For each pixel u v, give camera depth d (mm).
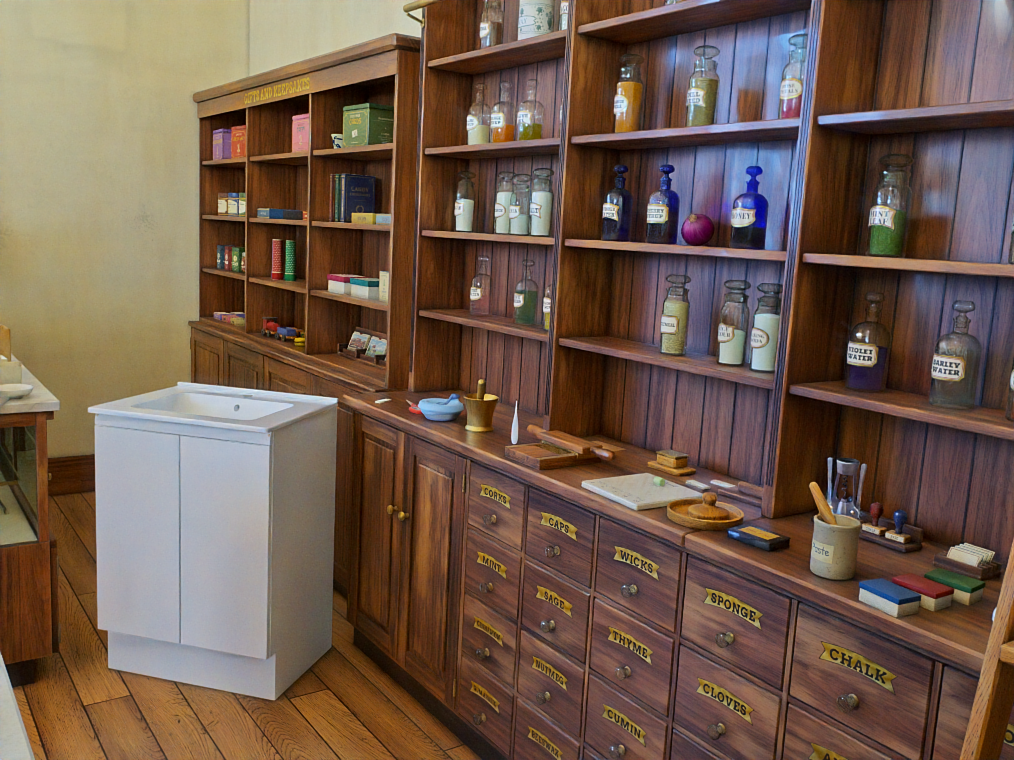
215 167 4964
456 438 2556
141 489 2831
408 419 2773
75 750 2555
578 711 2187
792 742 1676
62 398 4750
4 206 4469
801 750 1660
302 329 4504
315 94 3702
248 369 4320
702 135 2110
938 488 1854
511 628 2403
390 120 3472
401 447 2853
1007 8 1702
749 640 1747
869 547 1810
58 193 4592
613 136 2327
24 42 4410
